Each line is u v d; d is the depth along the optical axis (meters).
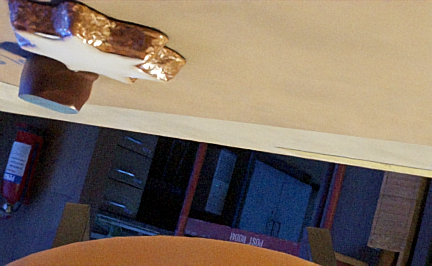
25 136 3.738
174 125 0.398
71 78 0.303
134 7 0.211
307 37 0.196
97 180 3.694
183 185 5.061
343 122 0.282
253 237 2.021
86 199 3.651
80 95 0.306
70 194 3.675
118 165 4.090
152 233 4.603
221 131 0.378
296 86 0.249
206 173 5.007
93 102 0.390
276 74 0.241
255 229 5.297
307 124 0.303
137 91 0.330
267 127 0.336
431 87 0.208
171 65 0.248
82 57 0.242
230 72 0.255
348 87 0.233
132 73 0.248
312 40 0.198
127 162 4.143
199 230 2.125
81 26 0.221
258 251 0.097
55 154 3.813
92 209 3.691
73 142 3.761
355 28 0.180
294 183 5.635
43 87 0.299
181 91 0.306
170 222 5.038
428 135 0.265
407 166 0.337
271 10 0.184
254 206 5.249
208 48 0.233
